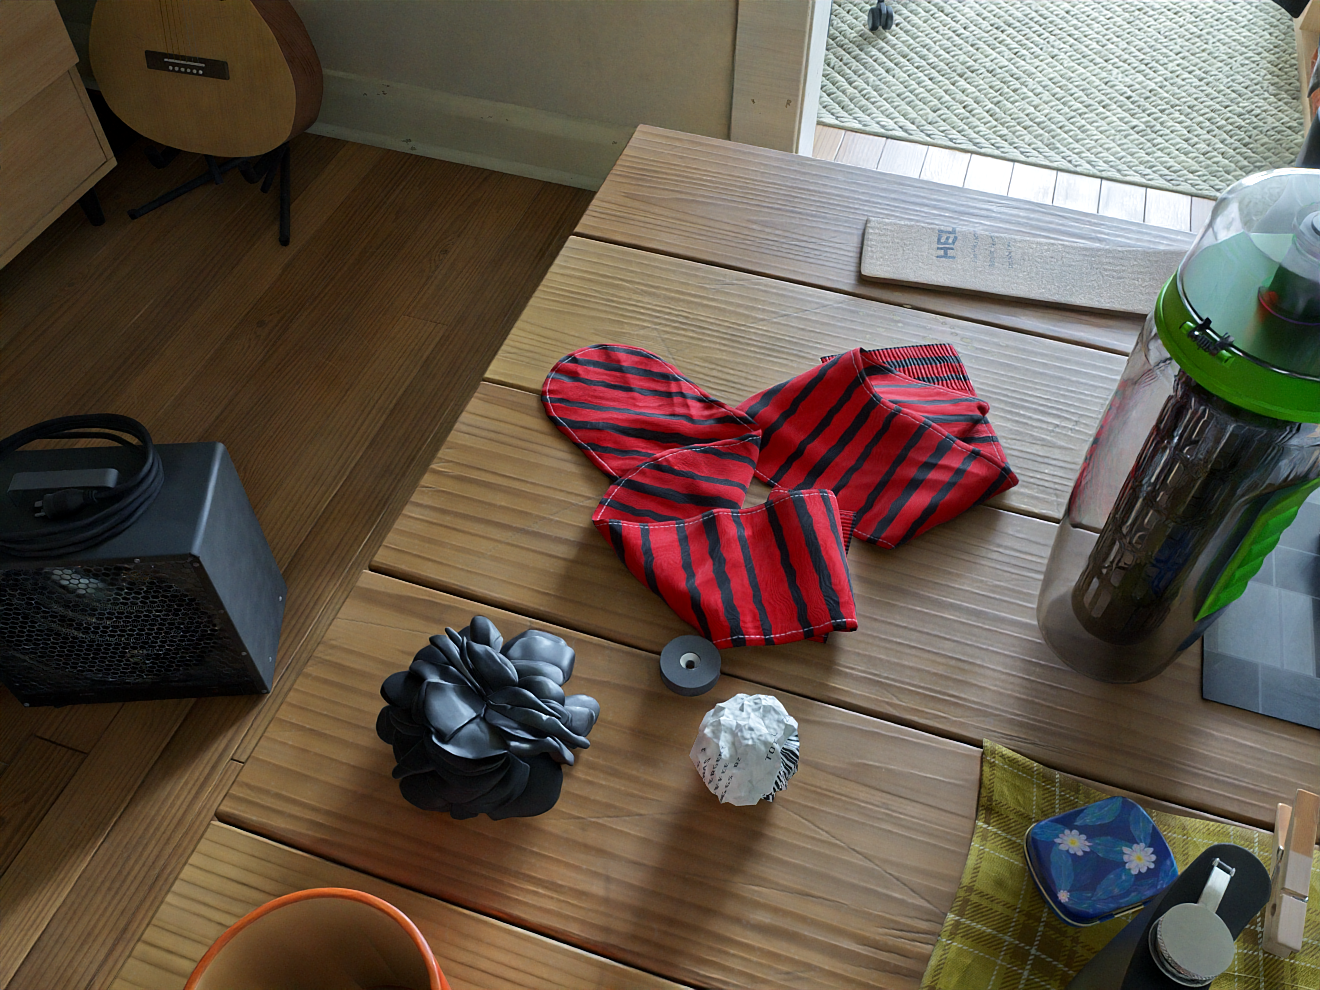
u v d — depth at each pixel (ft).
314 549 4.936
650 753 1.697
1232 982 1.481
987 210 2.584
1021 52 7.748
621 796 1.651
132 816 4.132
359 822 1.621
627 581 1.900
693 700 1.756
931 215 2.569
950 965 1.492
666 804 1.644
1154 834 1.555
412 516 1.986
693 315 2.339
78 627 4.407
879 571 1.919
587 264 2.443
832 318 2.337
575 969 1.491
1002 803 1.643
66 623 4.380
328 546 4.948
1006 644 1.826
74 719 4.387
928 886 1.569
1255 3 8.259
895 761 1.692
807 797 1.653
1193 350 1.275
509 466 2.064
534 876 1.573
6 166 5.515
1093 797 1.649
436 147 6.849
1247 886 1.164
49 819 4.120
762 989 1.478
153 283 6.089
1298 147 7.099
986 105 7.316
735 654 1.810
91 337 5.807
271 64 5.773
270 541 4.962
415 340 5.812
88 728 4.363
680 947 1.512
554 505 2.006
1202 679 1.783
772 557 1.889
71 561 3.690
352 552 4.928
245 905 1.541
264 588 4.452
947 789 1.663
